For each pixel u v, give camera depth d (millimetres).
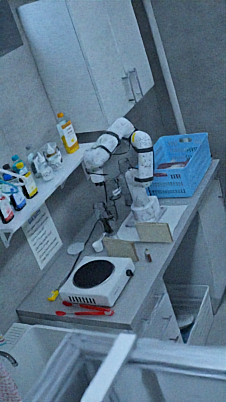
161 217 2650
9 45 2487
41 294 2373
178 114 3530
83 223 2850
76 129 2634
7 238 2309
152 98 3672
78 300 2191
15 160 2266
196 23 3284
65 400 1014
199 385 956
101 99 2470
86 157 2381
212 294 3096
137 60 2816
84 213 2863
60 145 2688
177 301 3212
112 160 3149
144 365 925
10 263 2319
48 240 2568
